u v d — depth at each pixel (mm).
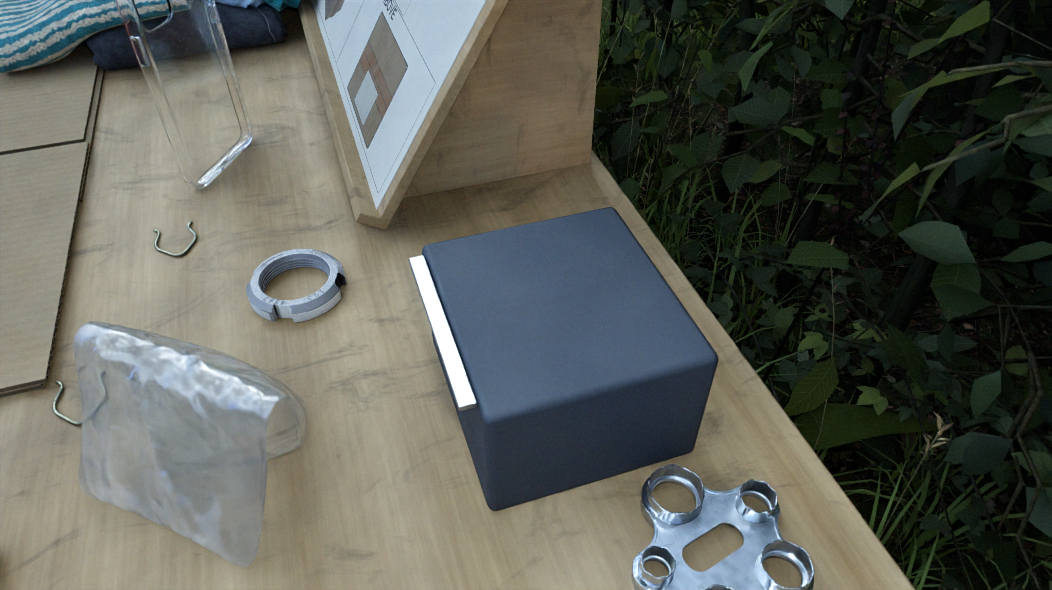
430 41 472
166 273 473
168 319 443
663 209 1520
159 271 475
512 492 341
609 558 333
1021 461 782
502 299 349
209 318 444
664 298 349
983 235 1693
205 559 333
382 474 365
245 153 576
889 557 334
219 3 699
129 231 504
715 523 337
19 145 570
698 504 344
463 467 368
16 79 647
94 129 599
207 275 472
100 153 575
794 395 763
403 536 341
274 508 351
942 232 814
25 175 540
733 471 367
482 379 313
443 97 441
